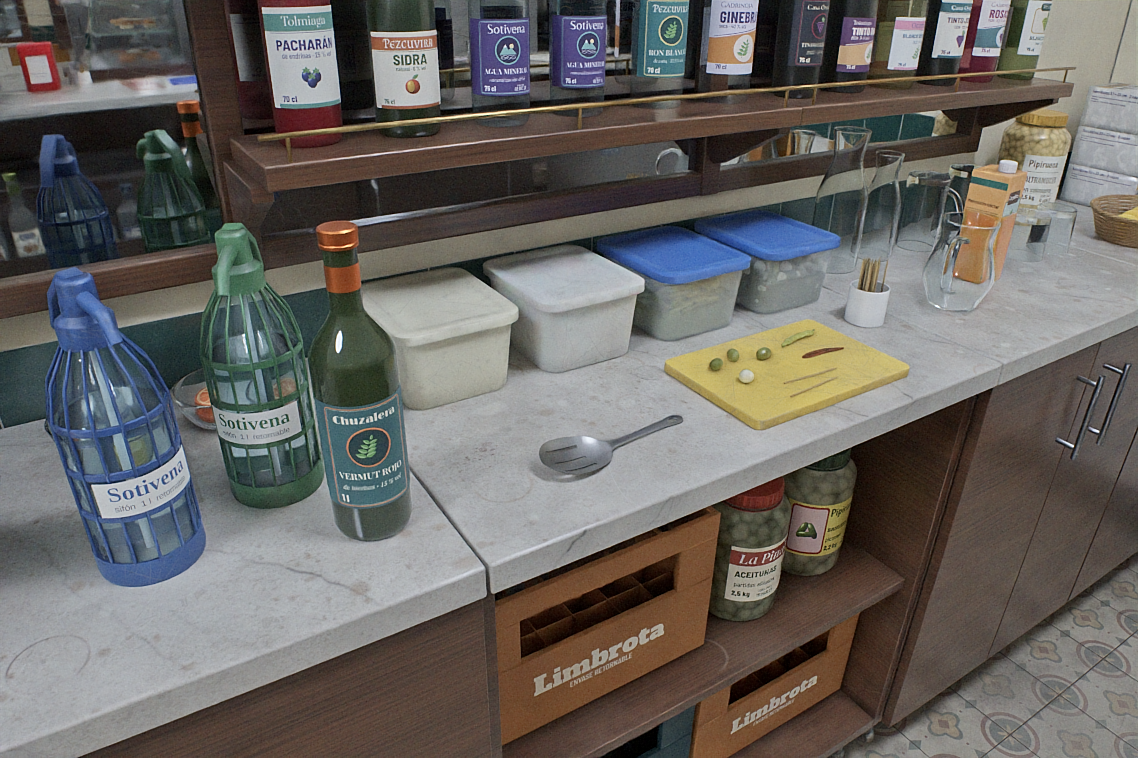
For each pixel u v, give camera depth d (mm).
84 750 619
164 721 648
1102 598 2066
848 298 1292
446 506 858
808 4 1199
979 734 1697
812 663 1505
